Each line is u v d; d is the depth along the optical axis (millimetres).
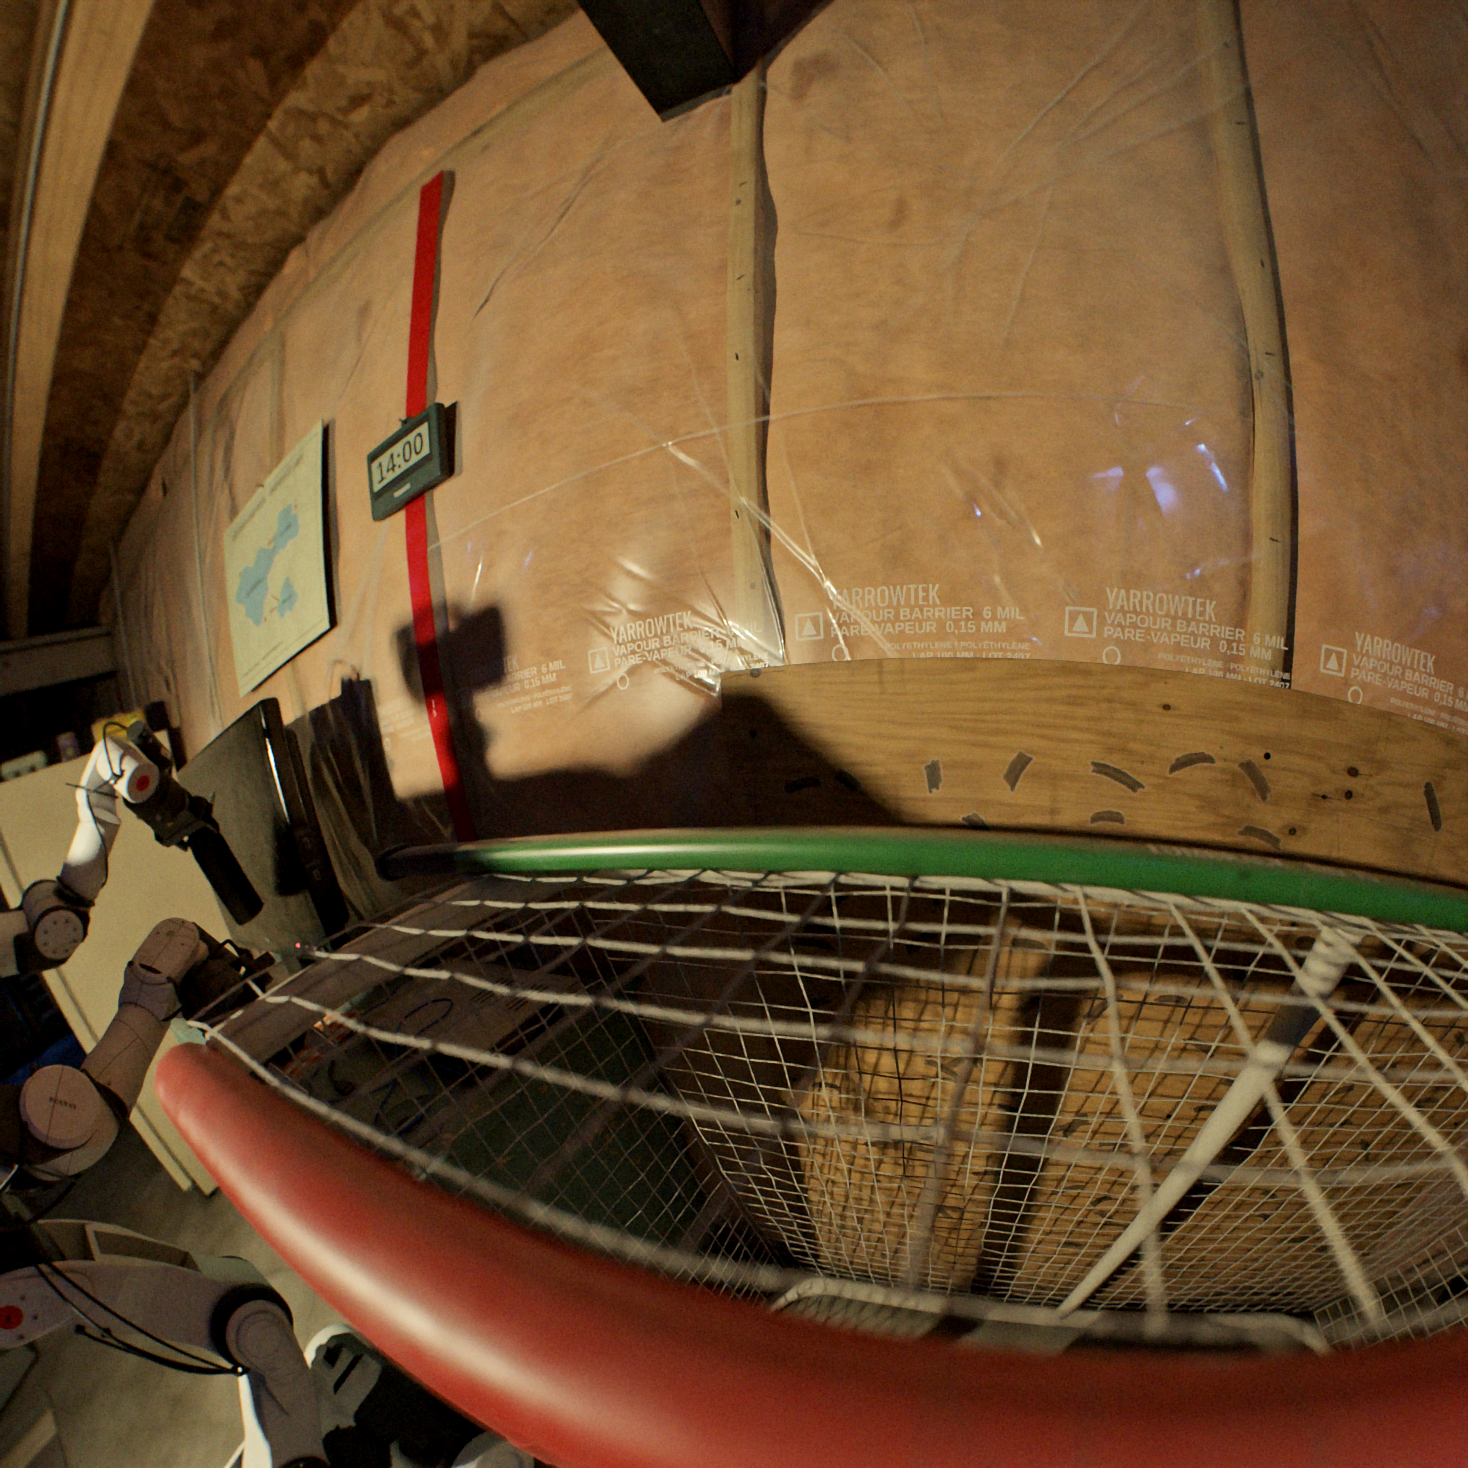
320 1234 77
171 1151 914
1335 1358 60
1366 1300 67
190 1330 296
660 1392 63
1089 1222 910
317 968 210
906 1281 82
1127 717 513
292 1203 82
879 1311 1083
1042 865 248
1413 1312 829
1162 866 234
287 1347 419
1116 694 504
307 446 410
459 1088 574
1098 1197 872
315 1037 465
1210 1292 965
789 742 608
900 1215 1002
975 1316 1040
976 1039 150
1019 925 662
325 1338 676
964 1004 735
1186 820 551
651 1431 59
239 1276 406
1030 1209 920
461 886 313
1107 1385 63
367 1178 92
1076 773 557
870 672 549
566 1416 61
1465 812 437
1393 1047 609
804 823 656
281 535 507
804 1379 66
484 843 331
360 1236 78
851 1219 1043
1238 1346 899
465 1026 161
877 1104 862
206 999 338
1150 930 625
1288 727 469
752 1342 72
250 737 514
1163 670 479
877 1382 66
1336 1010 609
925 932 694
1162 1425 55
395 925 253
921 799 611
